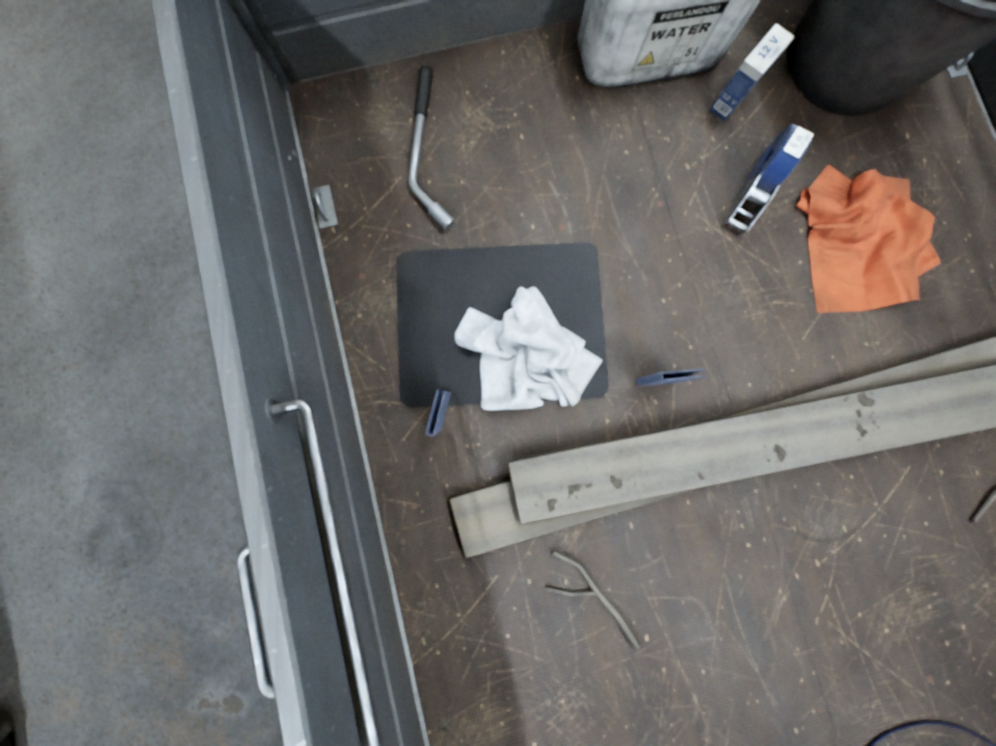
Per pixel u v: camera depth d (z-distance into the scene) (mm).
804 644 675
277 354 488
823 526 695
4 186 1351
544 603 682
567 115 781
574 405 719
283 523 411
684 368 726
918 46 616
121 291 1310
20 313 1303
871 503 700
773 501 700
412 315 736
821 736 659
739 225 735
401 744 569
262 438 412
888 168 768
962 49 615
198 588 1209
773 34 677
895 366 706
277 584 382
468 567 689
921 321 735
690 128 777
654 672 670
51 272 1318
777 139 722
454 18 744
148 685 1179
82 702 1175
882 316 736
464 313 736
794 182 765
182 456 1252
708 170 768
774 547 692
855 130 776
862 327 734
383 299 741
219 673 1183
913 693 666
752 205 760
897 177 766
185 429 1261
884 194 711
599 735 660
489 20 764
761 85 787
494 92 787
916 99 783
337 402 648
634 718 662
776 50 674
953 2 545
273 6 652
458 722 662
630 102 784
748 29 801
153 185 1351
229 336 408
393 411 719
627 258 749
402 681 628
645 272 746
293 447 471
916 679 668
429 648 675
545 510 657
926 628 677
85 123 1376
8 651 1190
